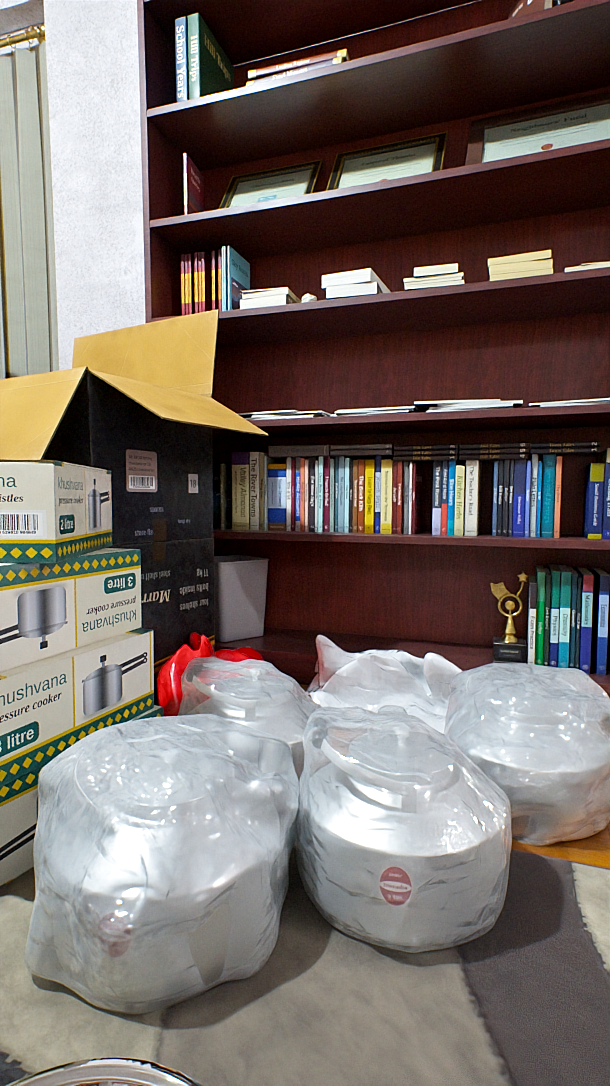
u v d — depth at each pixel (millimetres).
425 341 1960
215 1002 680
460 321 1868
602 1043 639
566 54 1626
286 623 2189
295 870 913
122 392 1325
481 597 1955
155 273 1942
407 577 2030
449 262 1920
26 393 1431
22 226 2502
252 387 2171
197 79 1874
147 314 1930
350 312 1780
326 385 2080
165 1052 622
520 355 1869
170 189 2014
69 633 987
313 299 1809
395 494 1816
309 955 748
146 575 1535
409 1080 595
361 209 1777
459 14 1867
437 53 1616
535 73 1693
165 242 1992
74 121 2364
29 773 910
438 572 1995
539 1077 601
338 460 1876
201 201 2064
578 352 1815
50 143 2407
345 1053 621
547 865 934
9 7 2428
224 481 2012
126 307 2346
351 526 1870
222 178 2156
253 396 2172
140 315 2328
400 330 1966
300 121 1895
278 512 1956
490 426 1803
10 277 2573
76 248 2402
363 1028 649
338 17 1906
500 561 1928
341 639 2024
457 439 1947
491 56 1628
